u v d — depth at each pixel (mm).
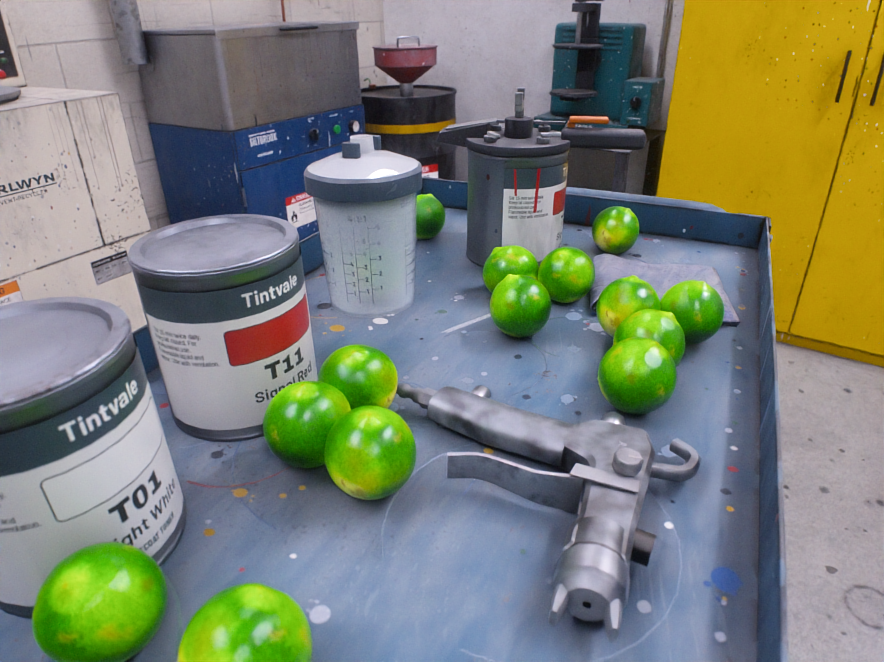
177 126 1991
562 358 502
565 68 2363
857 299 1940
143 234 1536
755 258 692
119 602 248
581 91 2233
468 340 531
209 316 363
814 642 1134
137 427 290
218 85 1803
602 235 681
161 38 1853
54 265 1364
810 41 1719
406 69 2483
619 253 708
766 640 256
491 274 580
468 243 691
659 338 442
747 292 611
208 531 340
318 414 356
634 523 309
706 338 495
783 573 262
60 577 249
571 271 560
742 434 411
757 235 711
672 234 754
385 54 2462
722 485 368
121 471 283
